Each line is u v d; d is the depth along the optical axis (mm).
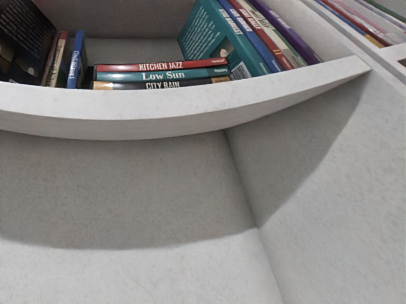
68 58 338
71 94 87
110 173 202
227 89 86
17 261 83
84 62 341
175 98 84
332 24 137
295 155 114
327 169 78
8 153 218
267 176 132
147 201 159
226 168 190
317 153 93
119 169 208
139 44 477
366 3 225
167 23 450
